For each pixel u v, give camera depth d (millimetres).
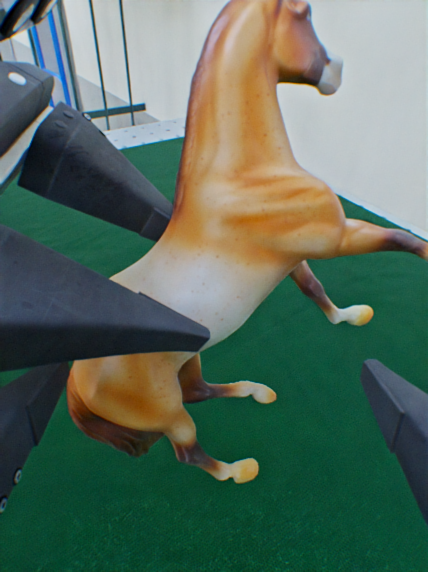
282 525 316
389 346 469
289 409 398
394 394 121
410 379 432
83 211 171
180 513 321
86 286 114
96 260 587
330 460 358
